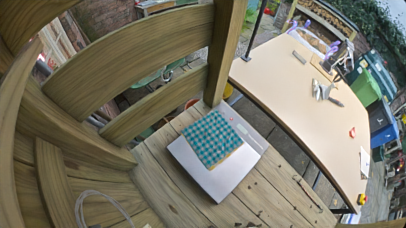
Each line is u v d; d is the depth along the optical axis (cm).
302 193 43.9
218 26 31.7
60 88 14.6
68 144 17.6
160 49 27.1
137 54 23.8
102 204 19.5
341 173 41.4
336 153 48.2
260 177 49.6
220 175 46.2
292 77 76.2
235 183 44.7
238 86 70.9
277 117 60.2
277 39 105.4
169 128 59.9
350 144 50.4
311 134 54.6
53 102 14.4
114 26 211.1
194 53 226.3
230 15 26.5
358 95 134.2
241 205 43.6
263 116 165.3
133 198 35.6
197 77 46.6
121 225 19.2
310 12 199.7
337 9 143.4
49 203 6.2
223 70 45.3
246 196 45.5
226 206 43.5
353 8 93.9
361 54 138.4
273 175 49.8
